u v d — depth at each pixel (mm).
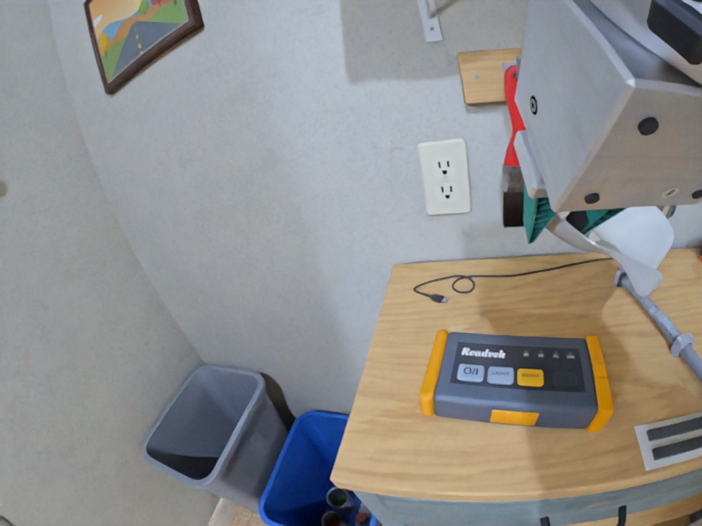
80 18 341
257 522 864
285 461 733
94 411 529
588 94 57
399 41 324
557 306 326
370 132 407
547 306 332
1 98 292
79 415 487
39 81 372
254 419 710
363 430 260
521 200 370
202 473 761
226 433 902
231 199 530
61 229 495
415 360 319
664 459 136
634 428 173
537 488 171
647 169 66
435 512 236
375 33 324
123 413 610
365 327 632
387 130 400
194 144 480
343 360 716
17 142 359
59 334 478
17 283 387
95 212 585
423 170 415
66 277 508
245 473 643
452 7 280
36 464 341
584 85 58
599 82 50
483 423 235
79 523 379
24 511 263
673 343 206
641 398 191
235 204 534
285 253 571
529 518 218
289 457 753
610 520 353
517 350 251
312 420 853
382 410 275
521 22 266
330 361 732
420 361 317
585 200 88
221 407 906
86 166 548
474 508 210
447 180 414
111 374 600
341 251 537
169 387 778
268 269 606
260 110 421
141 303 721
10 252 372
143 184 562
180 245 637
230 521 866
